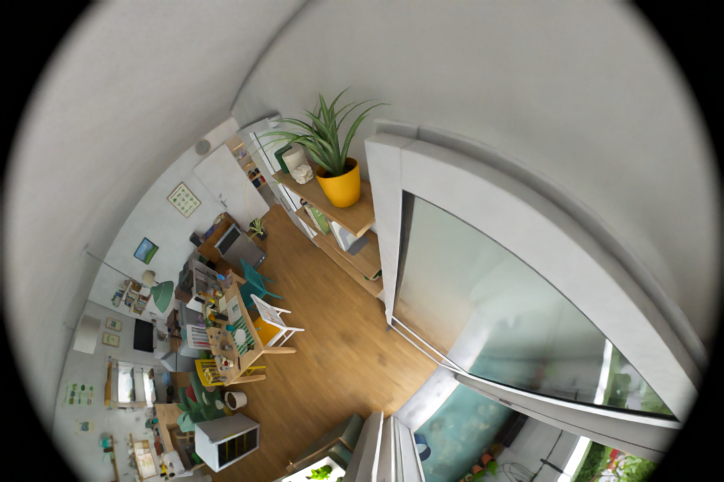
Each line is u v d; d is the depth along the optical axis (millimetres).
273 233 3178
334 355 1779
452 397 1224
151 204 1326
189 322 1487
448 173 137
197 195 2123
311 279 2439
